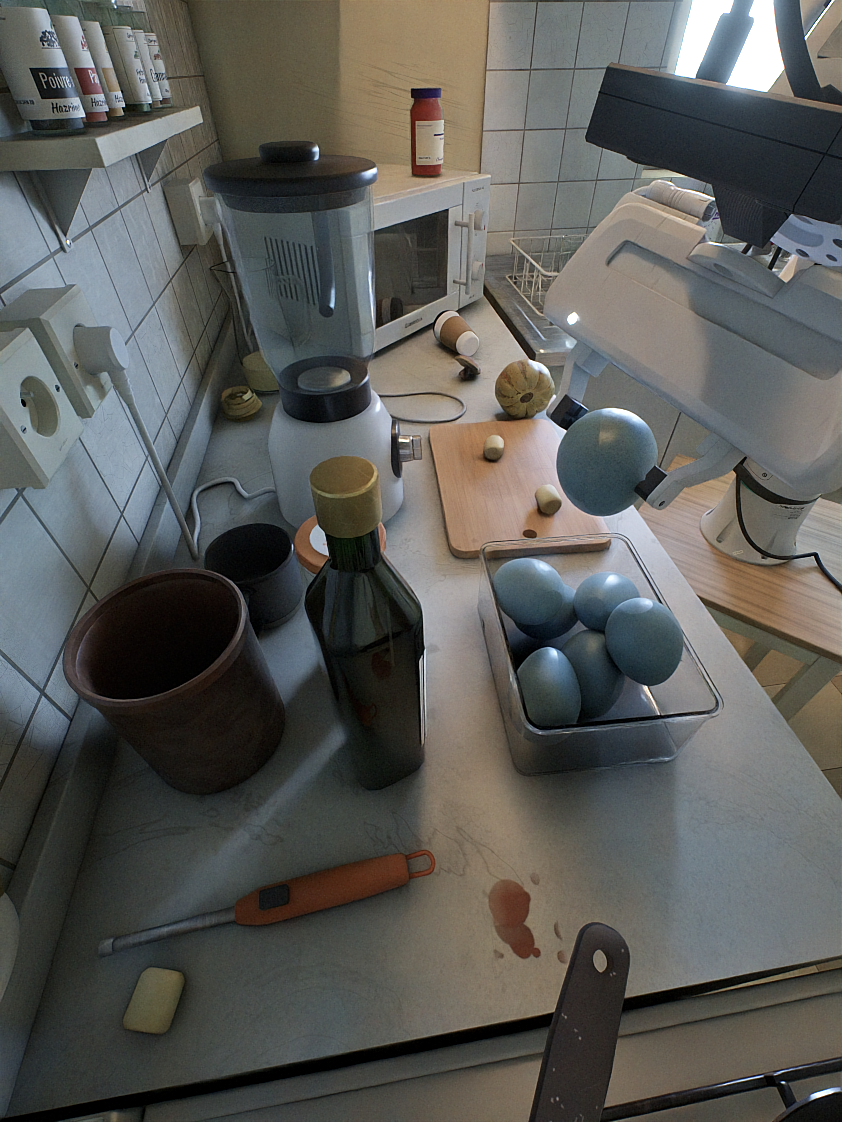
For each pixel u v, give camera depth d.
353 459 0.242
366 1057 0.455
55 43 0.369
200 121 0.700
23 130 0.432
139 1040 0.310
